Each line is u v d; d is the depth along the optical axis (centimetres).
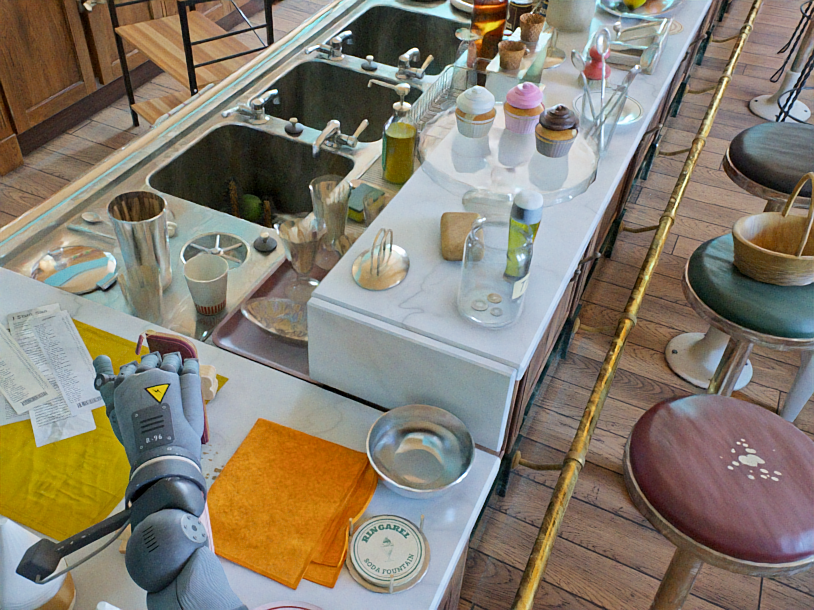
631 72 131.5
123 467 111.9
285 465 112.0
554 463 231.2
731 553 128.4
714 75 418.3
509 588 202.3
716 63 428.4
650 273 263.7
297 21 446.5
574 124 124.0
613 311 281.2
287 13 453.3
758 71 422.5
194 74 293.1
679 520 130.8
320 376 123.7
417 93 226.8
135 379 76.6
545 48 162.8
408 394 117.4
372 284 117.4
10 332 130.0
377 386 119.3
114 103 369.8
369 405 125.8
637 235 315.0
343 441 116.8
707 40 417.2
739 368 191.9
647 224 320.7
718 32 456.5
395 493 110.6
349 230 174.8
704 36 249.1
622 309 282.2
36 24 316.6
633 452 140.1
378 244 125.6
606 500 223.0
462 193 137.3
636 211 327.1
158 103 351.7
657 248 273.2
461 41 262.6
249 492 108.5
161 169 189.6
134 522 69.1
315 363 122.3
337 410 121.0
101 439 115.1
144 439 73.4
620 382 256.2
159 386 76.0
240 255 171.7
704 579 207.7
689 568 155.1
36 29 317.3
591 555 210.4
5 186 317.8
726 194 338.5
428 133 207.1
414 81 227.8
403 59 225.8
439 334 111.1
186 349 102.7
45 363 125.2
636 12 195.6
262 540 103.4
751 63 429.1
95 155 337.7
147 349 128.6
